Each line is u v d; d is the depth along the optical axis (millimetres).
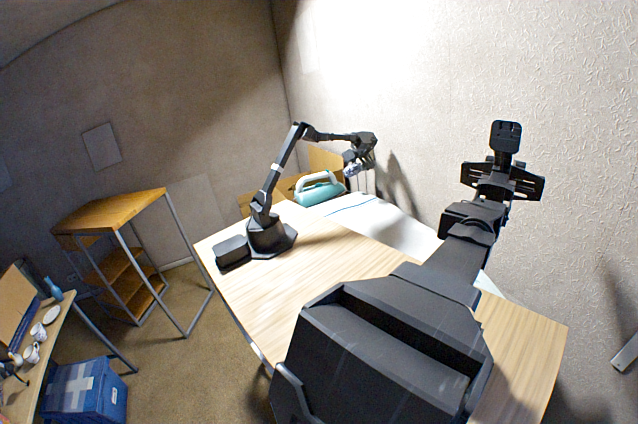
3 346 408
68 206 1578
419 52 687
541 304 539
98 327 1558
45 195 1420
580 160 369
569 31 280
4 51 615
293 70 1762
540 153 460
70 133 1395
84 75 1284
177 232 2180
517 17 370
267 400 1107
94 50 1244
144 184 1879
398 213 1009
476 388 78
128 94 1541
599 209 349
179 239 2214
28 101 1056
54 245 1590
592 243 377
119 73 1436
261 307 585
